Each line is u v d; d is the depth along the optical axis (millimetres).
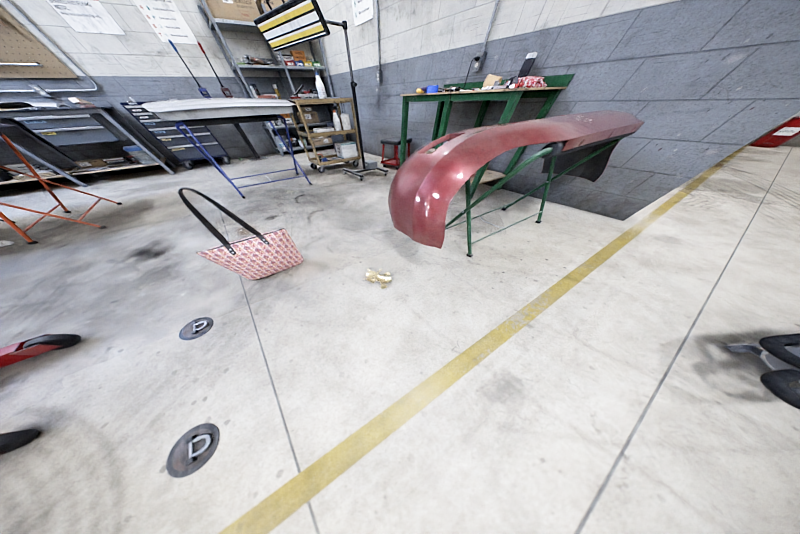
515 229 1396
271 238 927
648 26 949
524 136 599
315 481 501
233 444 561
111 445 568
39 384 701
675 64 954
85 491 501
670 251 1157
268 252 945
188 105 1288
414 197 705
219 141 3175
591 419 579
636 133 1162
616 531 431
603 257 1133
